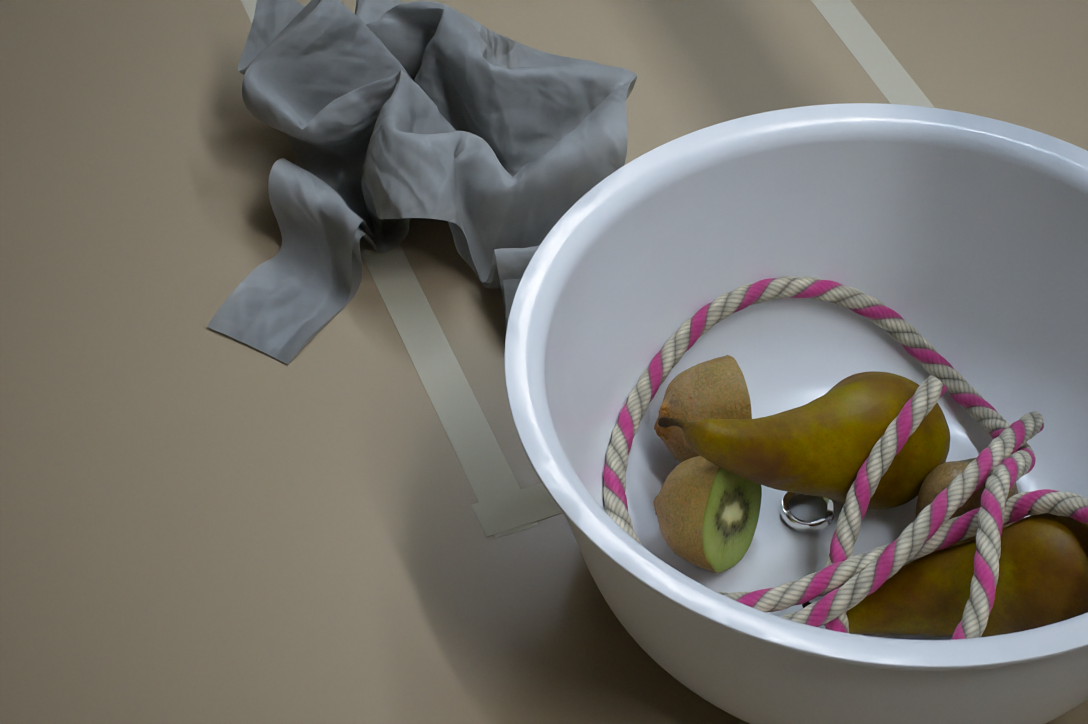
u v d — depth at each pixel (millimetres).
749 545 1020
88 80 1272
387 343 1124
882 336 1090
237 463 1069
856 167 1048
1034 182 1025
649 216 1019
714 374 1014
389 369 1111
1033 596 933
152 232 1183
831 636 829
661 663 931
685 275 1054
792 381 1087
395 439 1079
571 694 973
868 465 981
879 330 1090
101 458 1072
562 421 985
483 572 1021
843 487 991
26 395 1101
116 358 1118
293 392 1101
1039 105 1250
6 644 996
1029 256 1048
